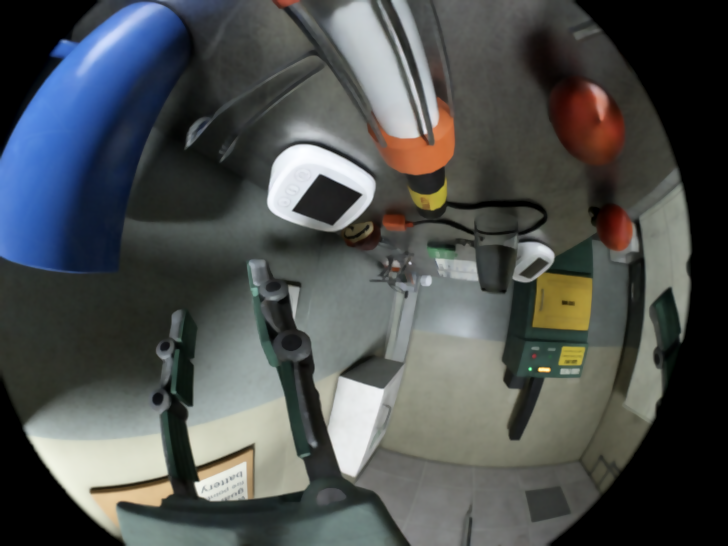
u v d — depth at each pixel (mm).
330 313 633
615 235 95
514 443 1261
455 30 60
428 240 502
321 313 590
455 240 452
